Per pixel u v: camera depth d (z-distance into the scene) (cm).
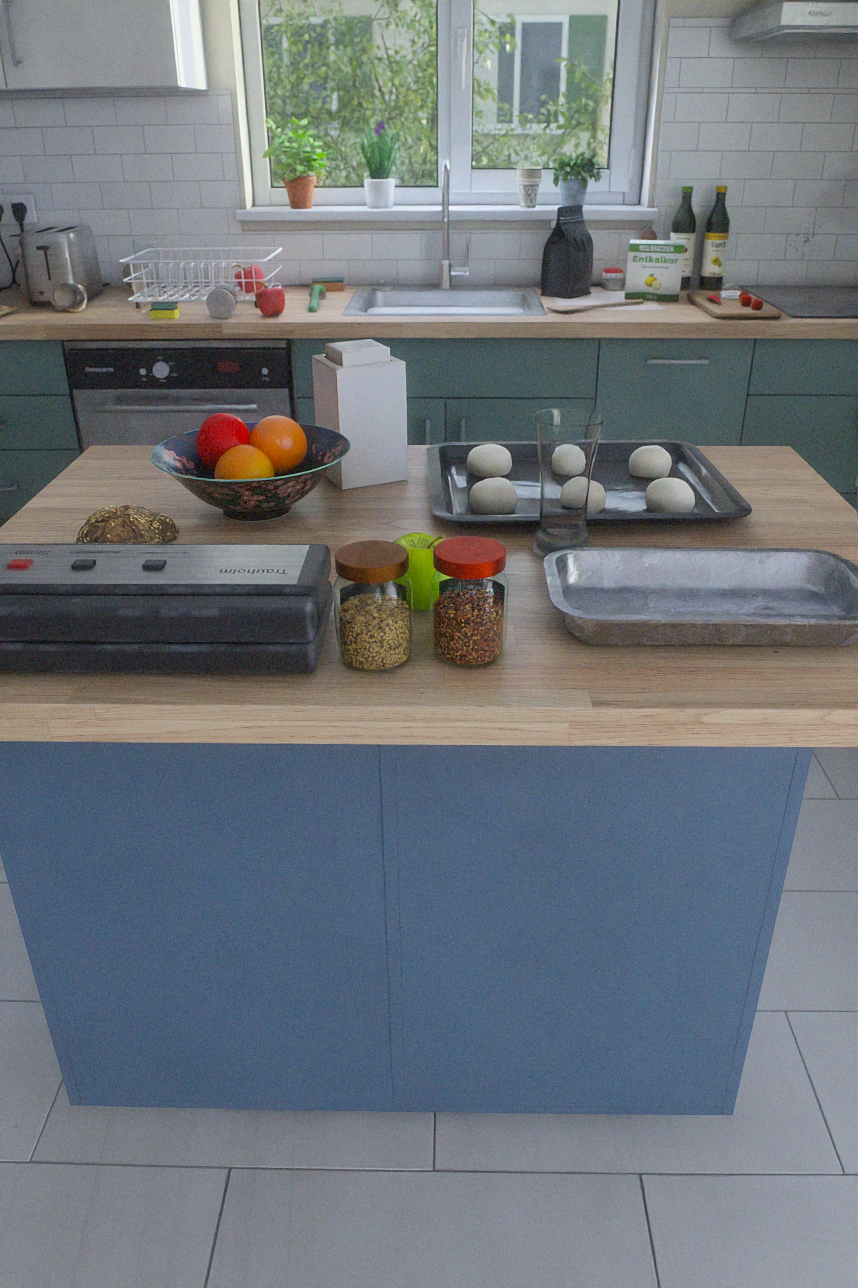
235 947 126.3
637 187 301.0
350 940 125.3
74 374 257.7
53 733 87.2
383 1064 136.3
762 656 92.9
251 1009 131.7
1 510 277.8
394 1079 137.7
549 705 85.4
